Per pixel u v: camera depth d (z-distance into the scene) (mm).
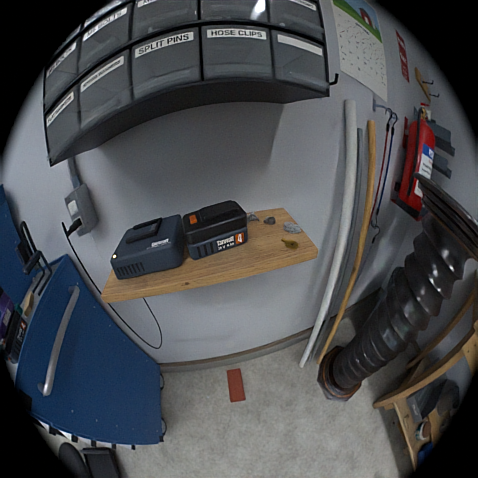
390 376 613
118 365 425
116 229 332
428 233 207
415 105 217
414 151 277
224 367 933
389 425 353
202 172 326
